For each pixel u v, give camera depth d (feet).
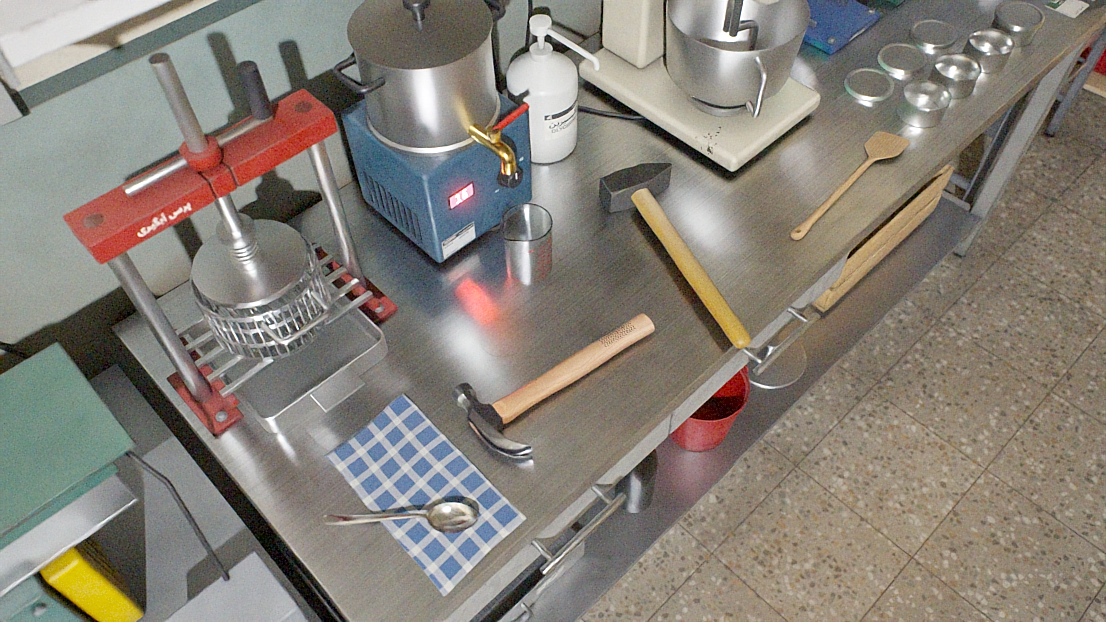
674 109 4.712
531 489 3.510
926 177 4.610
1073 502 6.427
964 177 8.474
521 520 3.422
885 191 4.494
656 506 5.883
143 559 3.532
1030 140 6.780
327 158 3.443
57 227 3.614
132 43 3.388
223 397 3.551
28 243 3.566
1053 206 8.222
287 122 3.201
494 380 3.829
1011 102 4.980
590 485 3.614
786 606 5.989
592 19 5.321
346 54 4.144
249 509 5.754
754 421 6.269
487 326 4.008
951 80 4.843
